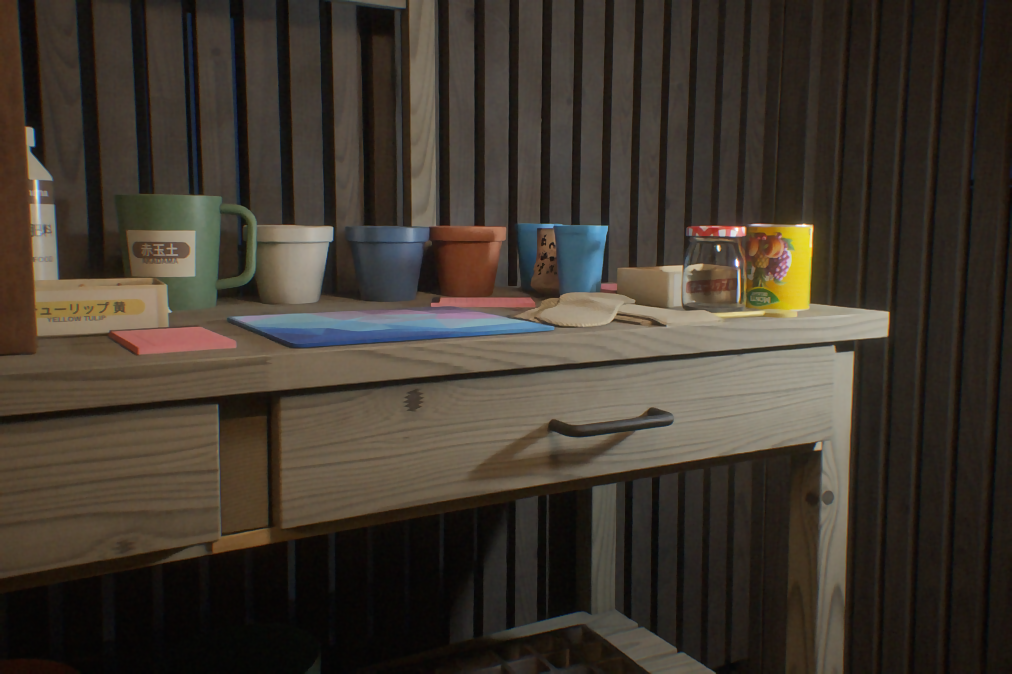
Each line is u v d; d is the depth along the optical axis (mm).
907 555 1600
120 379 690
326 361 767
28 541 681
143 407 711
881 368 1623
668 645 1461
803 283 1110
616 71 1601
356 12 1363
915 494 1594
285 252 1136
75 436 689
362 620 1460
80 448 692
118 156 1221
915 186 1550
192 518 737
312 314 1002
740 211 1783
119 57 1211
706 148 1717
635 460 956
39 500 682
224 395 729
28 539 681
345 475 797
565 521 1637
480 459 863
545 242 1269
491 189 1500
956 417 1529
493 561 1569
